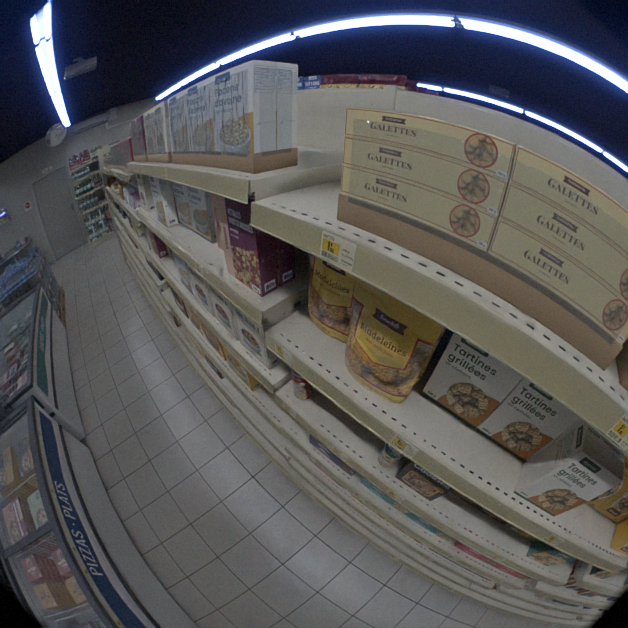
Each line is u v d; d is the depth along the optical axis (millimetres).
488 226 237
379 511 784
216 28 1187
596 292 163
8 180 1986
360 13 1023
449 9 647
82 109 2144
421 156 249
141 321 2696
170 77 2553
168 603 703
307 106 722
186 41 1312
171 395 2048
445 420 485
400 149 261
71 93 1238
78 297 3013
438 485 513
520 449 387
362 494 818
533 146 362
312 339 646
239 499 1483
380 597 960
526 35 460
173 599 806
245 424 1794
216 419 1933
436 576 952
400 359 430
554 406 304
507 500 334
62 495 704
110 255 3938
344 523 1322
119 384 2052
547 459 300
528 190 183
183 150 621
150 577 828
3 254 2585
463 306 262
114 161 1608
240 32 1400
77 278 3409
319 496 1435
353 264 347
